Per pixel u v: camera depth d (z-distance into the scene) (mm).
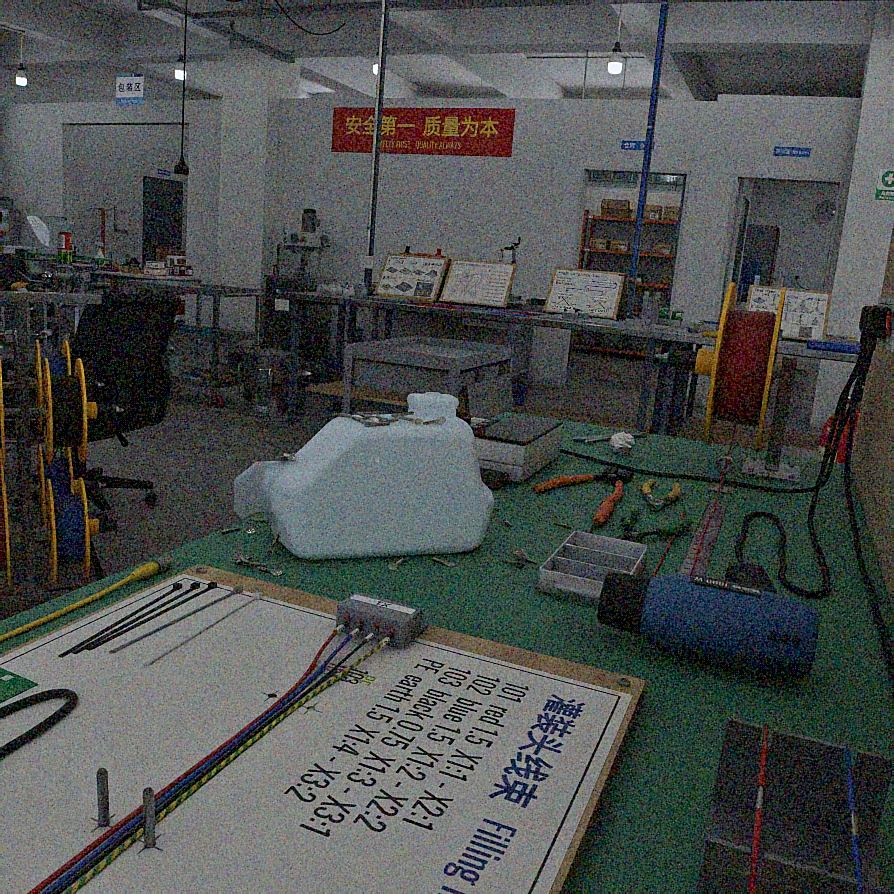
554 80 10748
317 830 446
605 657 719
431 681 619
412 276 5535
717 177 7140
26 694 550
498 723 569
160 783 473
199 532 3246
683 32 6959
